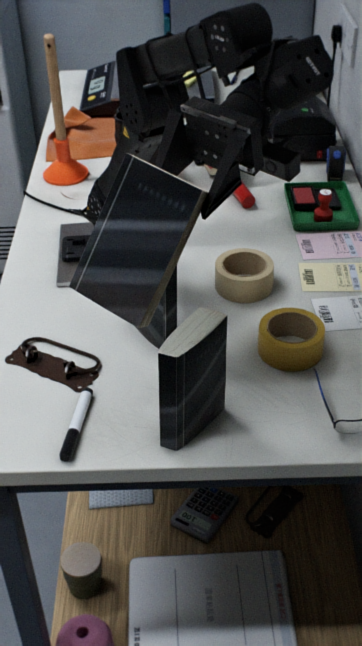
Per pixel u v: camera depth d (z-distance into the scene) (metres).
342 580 1.654
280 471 1.088
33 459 1.095
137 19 2.640
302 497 1.825
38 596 1.347
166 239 0.903
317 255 1.480
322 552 1.709
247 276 1.348
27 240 1.543
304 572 1.671
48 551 1.924
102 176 1.351
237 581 1.648
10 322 1.339
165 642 1.545
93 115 1.980
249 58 0.922
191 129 0.945
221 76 0.972
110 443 1.116
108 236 0.933
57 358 1.260
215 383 1.105
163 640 1.548
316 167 1.759
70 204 1.651
